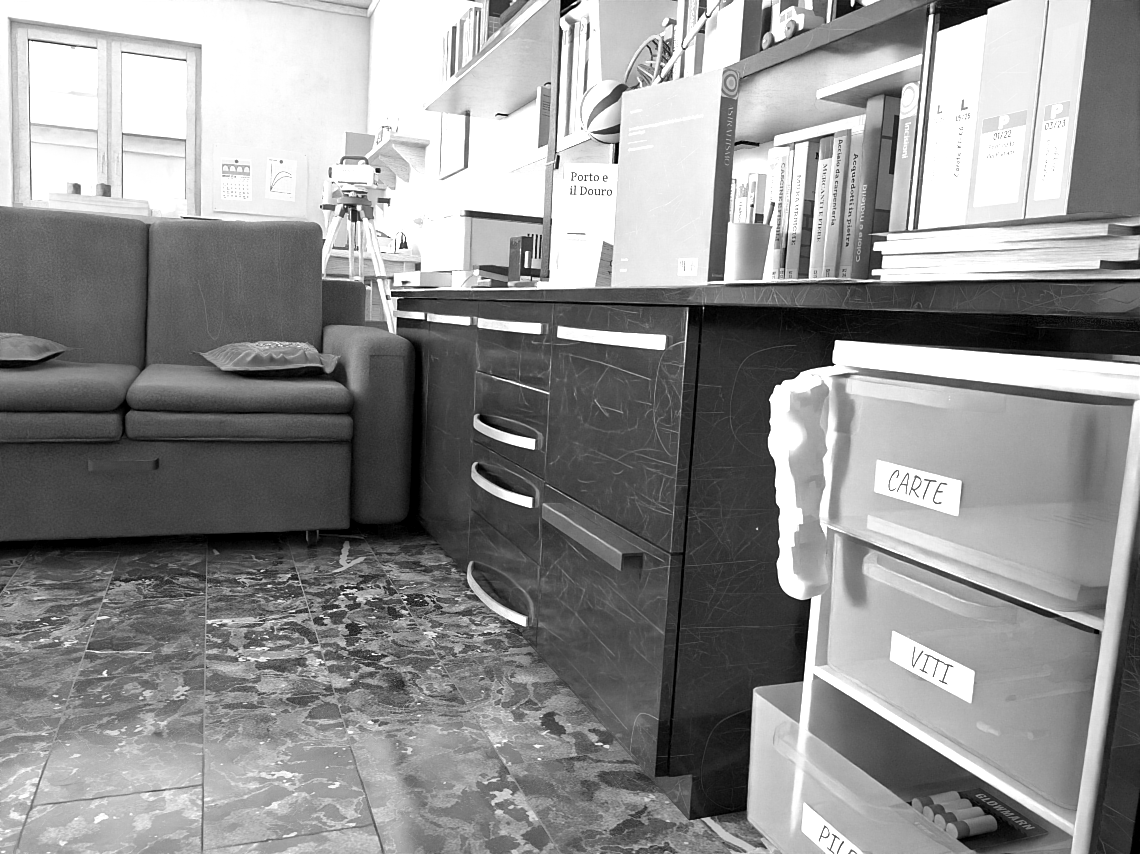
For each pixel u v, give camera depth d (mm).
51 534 2087
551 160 2182
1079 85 883
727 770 1171
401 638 1740
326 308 3113
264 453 2235
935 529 729
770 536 1143
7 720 1323
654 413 1135
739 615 1142
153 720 1350
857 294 749
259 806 1139
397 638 1739
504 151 3606
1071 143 892
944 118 1049
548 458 1491
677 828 1142
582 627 1352
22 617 1735
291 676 1537
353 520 2653
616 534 1240
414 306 2478
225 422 2172
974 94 1007
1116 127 906
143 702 1407
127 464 2093
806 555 791
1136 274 514
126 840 1051
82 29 6104
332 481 2307
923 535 722
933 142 1065
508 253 2393
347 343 2459
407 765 1262
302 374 2431
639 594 1173
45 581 1953
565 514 1359
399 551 2349
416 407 2449
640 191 1270
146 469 2110
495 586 1765
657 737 1126
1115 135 907
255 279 2843
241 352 2367
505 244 2386
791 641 1179
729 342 1081
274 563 2182
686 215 1199
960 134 1025
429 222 2592
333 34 6637
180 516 2184
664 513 1109
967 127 1016
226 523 2226
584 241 1400
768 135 1823
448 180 4458
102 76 6200
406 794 1187
